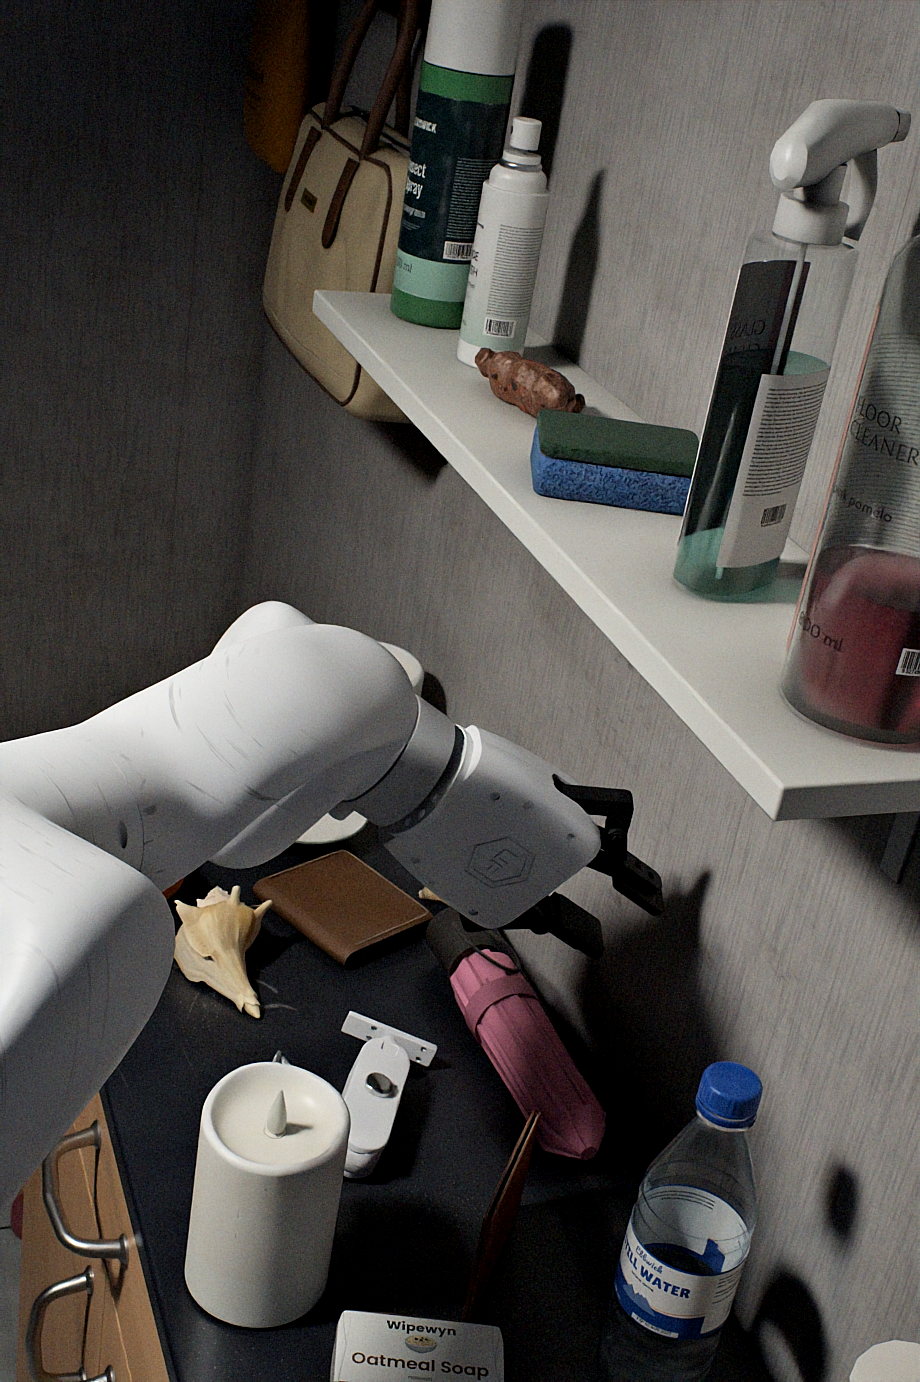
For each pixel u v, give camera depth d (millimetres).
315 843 1347
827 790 700
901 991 869
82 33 1749
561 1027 1261
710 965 1051
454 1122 1118
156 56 1784
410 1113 1120
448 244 1197
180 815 724
